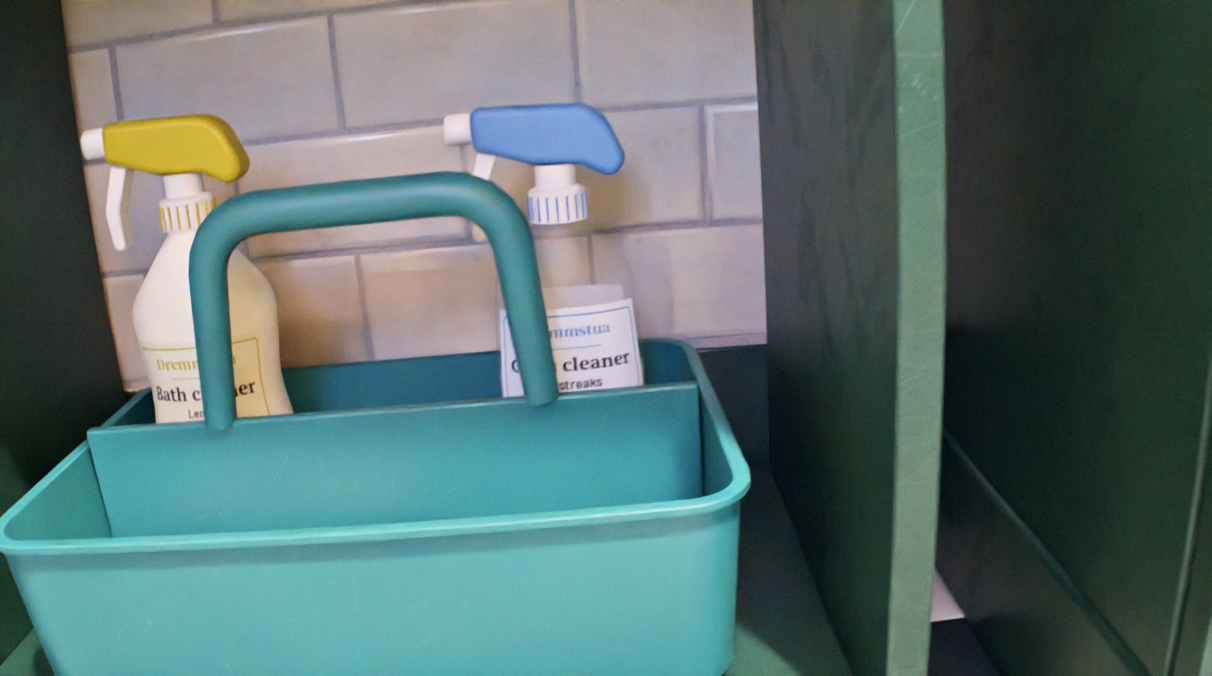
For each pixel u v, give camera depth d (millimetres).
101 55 598
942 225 332
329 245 636
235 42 599
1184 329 332
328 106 612
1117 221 377
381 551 400
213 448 500
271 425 499
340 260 639
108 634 407
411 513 516
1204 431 323
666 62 610
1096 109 385
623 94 615
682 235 640
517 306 484
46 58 564
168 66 601
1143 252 358
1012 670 506
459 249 639
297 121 614
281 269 640
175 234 516
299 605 406
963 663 545
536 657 421
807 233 490
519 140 515
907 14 312
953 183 574
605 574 409
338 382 615
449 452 508
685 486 520
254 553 397
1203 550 326
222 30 597
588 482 517
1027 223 470
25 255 537
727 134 623
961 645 562
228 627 408
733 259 645
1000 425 526
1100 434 405
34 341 542
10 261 520
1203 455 325
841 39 384
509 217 473
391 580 405
